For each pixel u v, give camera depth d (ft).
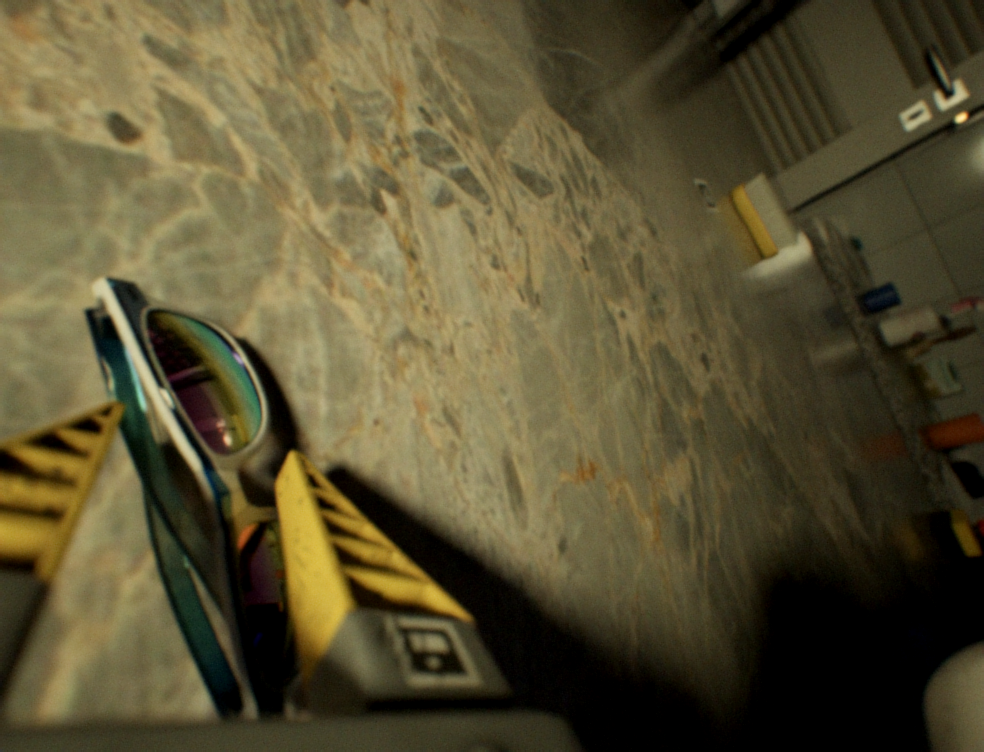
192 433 0.476
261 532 0.523
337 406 0.727
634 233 1.634
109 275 0.588
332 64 0.953
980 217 4.424
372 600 0.416
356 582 0.402
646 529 1.139
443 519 0.785
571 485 1.015
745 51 4.790
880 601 2.082
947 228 4.576
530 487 0.936
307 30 0.938
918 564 2.718
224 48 0.801
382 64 1.053
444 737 0.270
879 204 4.834
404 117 1.044
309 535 0.449
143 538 0.528
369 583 0.408
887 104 4.253
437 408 0.850
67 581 0.479
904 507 2.940
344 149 0.902
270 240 0.743
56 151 0.594
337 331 0.769
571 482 1.018
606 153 1.696
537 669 0.810
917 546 2.839
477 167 1.162
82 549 0.494
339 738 0.239
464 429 0.874
